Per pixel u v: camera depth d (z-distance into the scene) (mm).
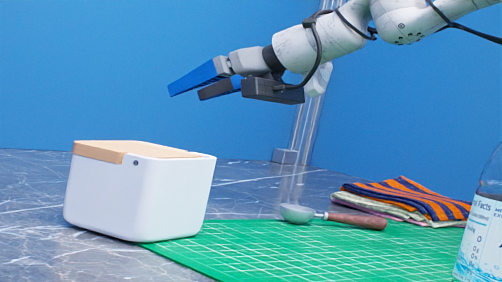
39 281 750
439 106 1726
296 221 1181
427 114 1747
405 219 1339
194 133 1813
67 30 1581
